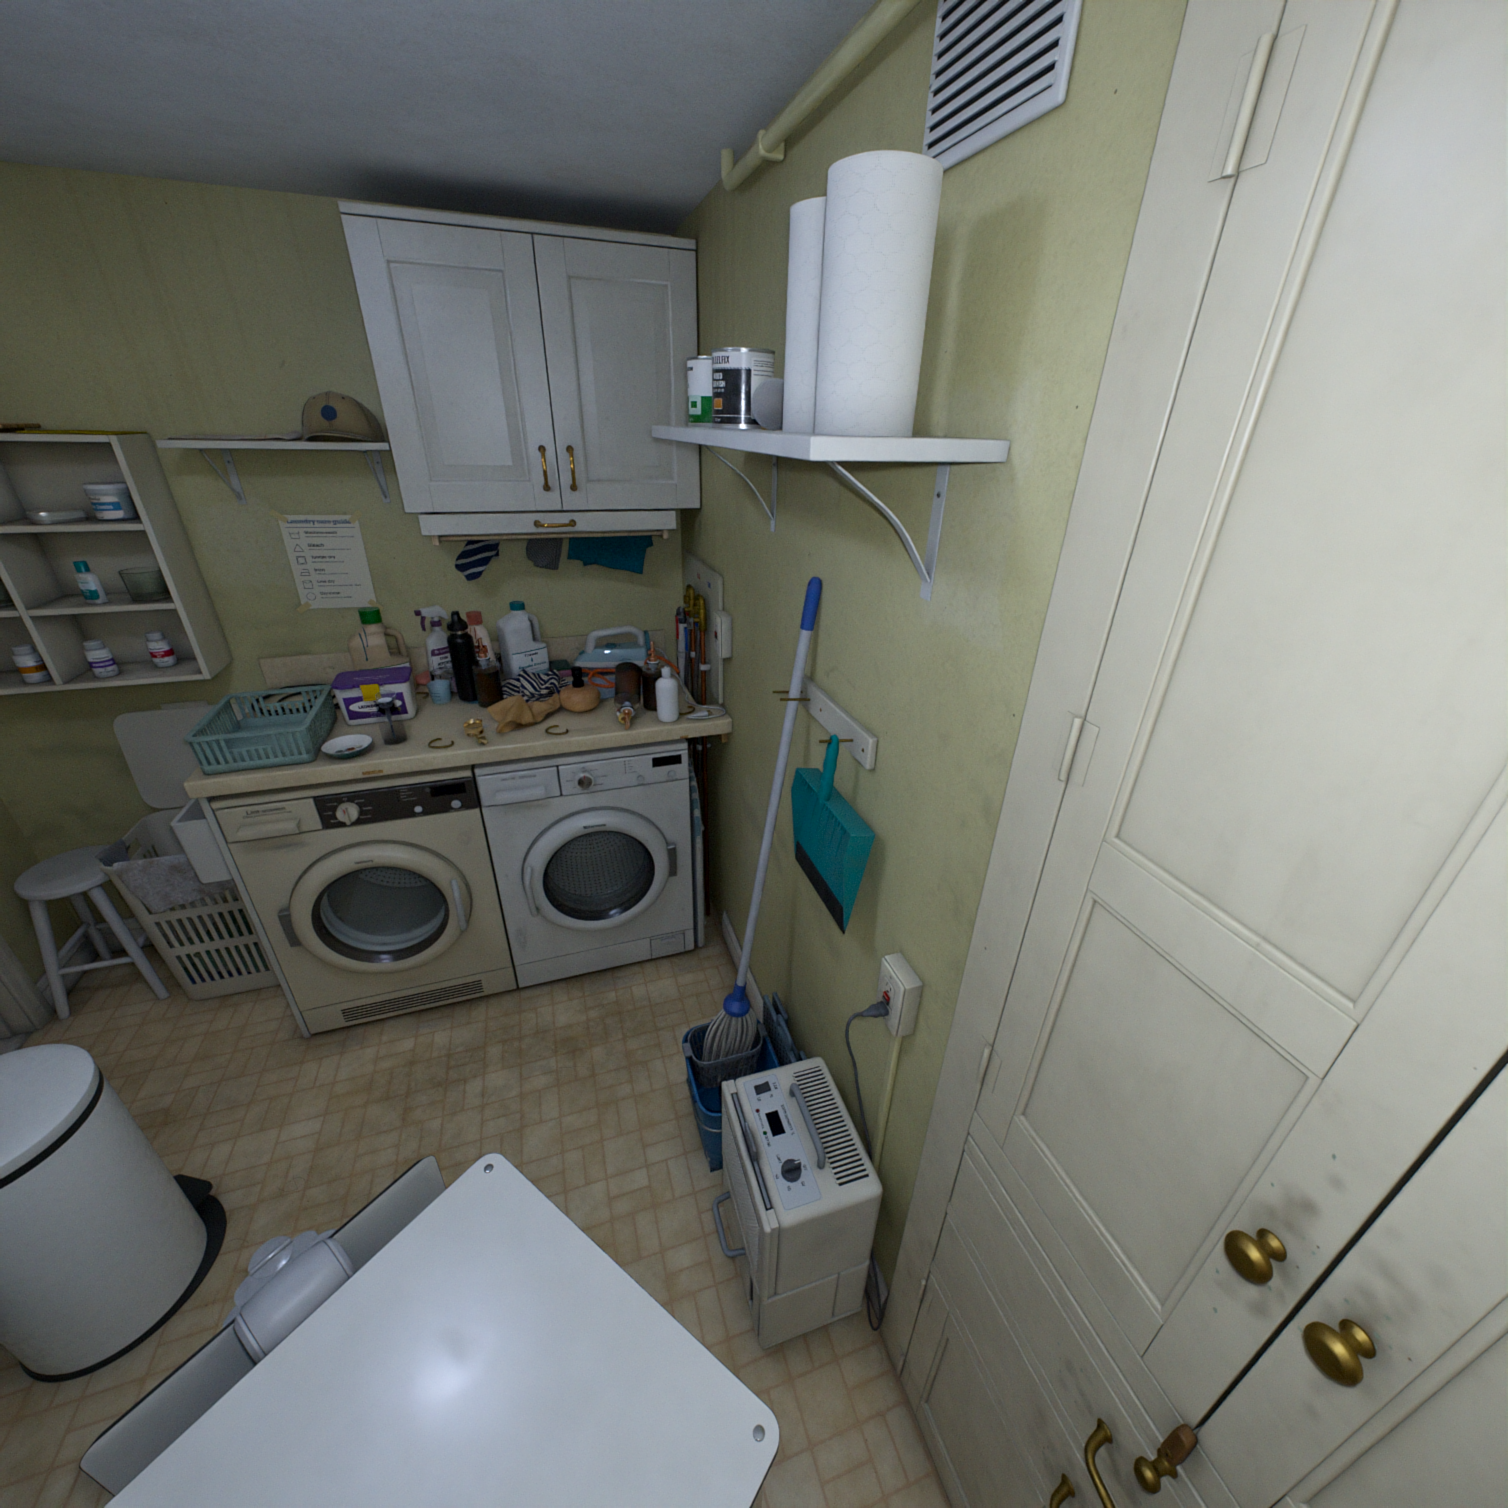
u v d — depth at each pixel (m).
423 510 1.715
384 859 1.747
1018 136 0.633
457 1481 0.567
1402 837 0.404
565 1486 0.566
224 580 1.905
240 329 1.679
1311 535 0.430
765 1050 1.723
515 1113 1.780
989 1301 0.929
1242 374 0.450
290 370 1.746
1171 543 0.516
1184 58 0.459
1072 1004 0.701
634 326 1.685
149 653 1.921
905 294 0.632
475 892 1.934
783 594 1.398
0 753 1.918
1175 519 0.510
